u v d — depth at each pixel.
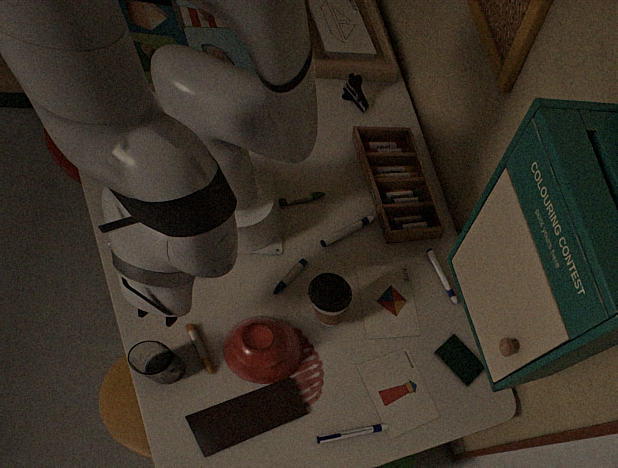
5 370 0.907
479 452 1.063
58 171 1.028
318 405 0.649
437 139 0.826
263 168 0.622
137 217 0.360
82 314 0.983
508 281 0.503
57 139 0.300
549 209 0.400
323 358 0.668
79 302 0.986
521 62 0.545
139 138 0.302
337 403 0.661
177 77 0.406
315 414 0.644
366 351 0.699
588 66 0.459
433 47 0.745
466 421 0.743
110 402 0.729
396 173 0.780
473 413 0.752
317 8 0.789
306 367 0.654
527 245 0.448
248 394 0.607
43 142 1.029
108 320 1.001
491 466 1.314
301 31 0.325
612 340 0.458
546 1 0.474
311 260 0.696
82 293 0.992
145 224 0.362
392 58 0.816
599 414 0.602
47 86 0.259
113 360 0.987
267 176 0.622
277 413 0.617
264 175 0.620
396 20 0.848
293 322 0.662
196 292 0.616
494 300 0.547
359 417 0.670
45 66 0.248
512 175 0.439
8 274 0.945
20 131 1.015
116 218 0.382
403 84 0.855
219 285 0.631
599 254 0.365
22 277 0.954
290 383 0.633
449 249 0.810
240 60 0.711
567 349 0.434
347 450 0.651
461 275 0.617
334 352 0.677
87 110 0.276
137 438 0.733
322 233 0.714
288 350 0.614
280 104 0.373
